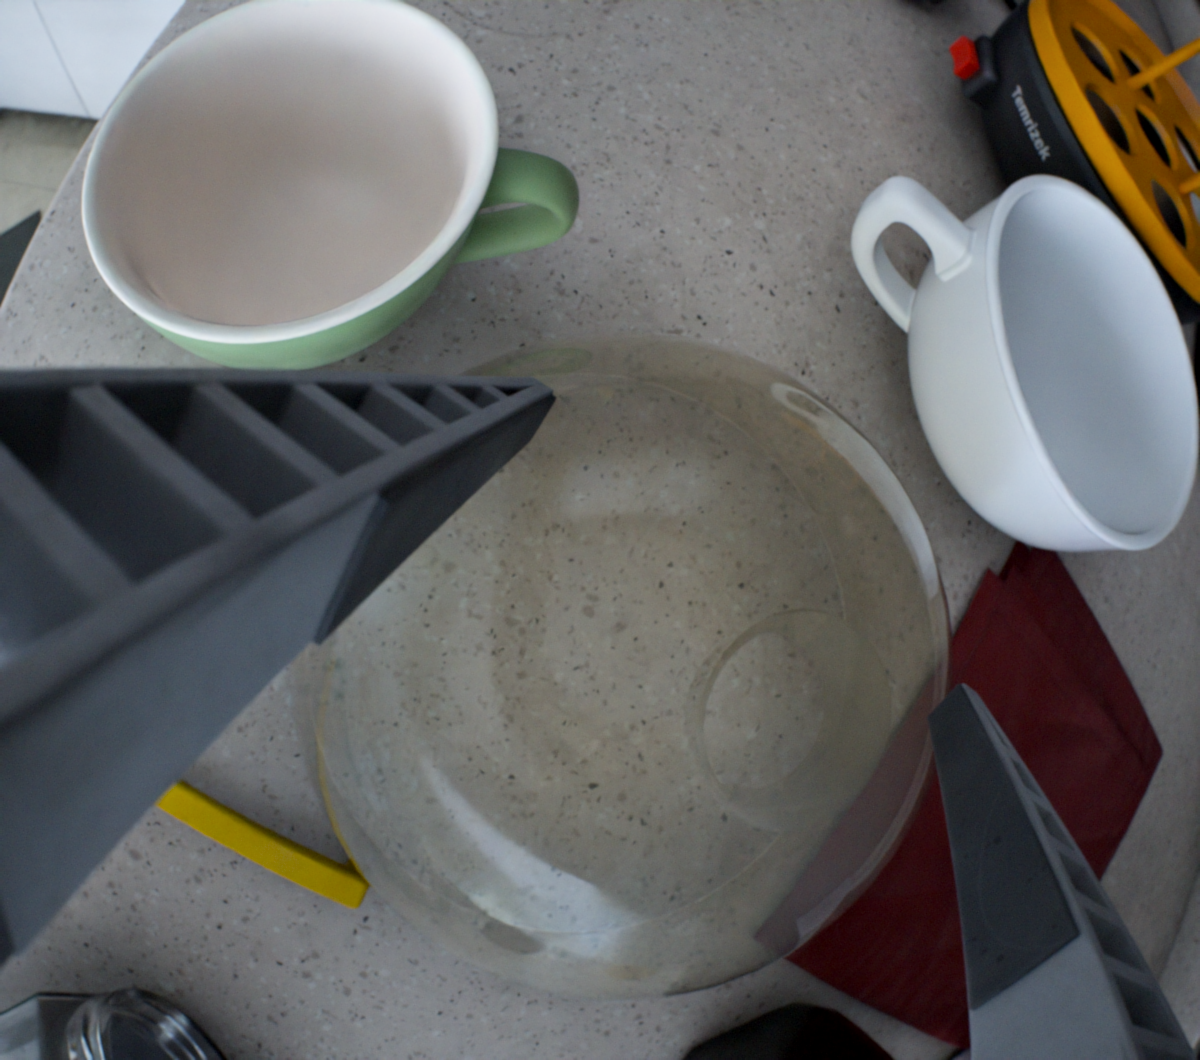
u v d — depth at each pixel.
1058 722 0.233
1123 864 0.248
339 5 0.132
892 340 0.231
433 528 0.081
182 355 0.172
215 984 0.154
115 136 0.116
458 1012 0.172
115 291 0.112
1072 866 0.074
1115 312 0.210
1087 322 0.222
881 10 0.258
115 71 0.749
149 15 0.631
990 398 0.168
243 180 0.168
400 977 0.169
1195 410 0.188
